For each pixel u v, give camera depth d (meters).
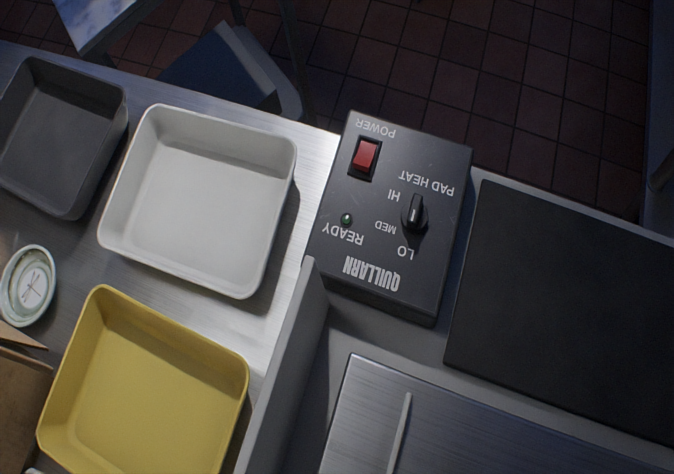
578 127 1.636
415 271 0.491
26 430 0.541
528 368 0.482
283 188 0.640
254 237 0.624
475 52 1.764
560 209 0.529
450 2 1.846
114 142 0.676
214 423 0.559
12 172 0.697
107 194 0.670
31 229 0.667
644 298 0.490
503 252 0.521
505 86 1.710
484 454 0.429
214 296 0.610
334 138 0.661
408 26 1.826
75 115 0.715
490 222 0.532
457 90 1.721
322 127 1.724
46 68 0.718
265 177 0.649
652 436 0.448
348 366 0.465
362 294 0.498
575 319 0.492
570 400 0.468
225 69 1.441
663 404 0.456
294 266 0.612
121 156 0.687
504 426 0.434
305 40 1.849
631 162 1.579
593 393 0.467
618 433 0.461
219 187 0.651
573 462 0.418
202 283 0.568
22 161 0.701
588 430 0.466
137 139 0.644
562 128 1.640
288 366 0.418
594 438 0.463
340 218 0.514
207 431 0.557
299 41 1.241
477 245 0.526
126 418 0.569
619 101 1.653
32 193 0.678
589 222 0.521
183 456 0.550
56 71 0.711
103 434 0.565
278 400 0.411
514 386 0.478
